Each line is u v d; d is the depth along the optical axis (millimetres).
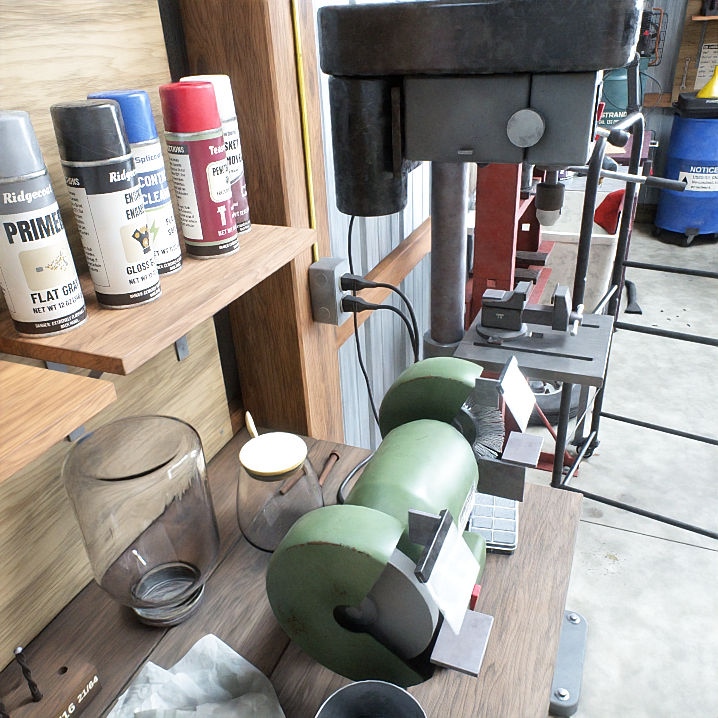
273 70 891
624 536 2147
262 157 954
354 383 1838
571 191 2696
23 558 769
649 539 2131
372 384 1977
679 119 4286
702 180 4295
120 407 883
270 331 1099
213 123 752
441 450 736
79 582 860
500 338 1319
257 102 918
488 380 789
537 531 928
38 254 596
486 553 895
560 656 1718
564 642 1755
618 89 4243
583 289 1743
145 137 697
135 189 650
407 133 1193
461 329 1392
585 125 1075
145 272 680
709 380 2978
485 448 868
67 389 569
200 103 733
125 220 647
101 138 609
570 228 2746
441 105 1147
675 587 1957
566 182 2776
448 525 580
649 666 1733
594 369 1207
